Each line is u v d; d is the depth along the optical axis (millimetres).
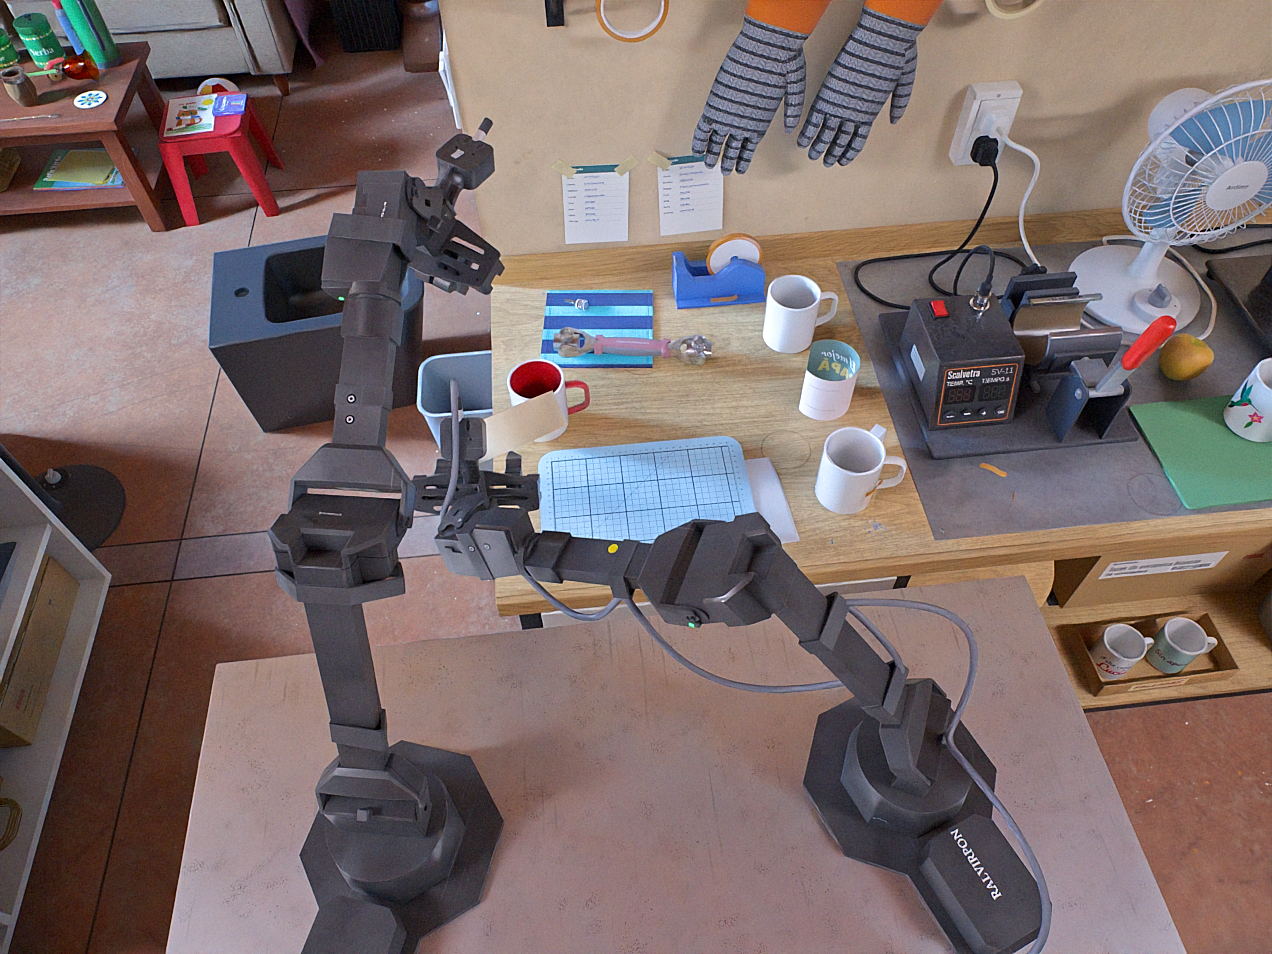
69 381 2601
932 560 1217
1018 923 885
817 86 1339
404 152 3249
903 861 962
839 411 1353
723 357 1443
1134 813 1851
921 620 1141
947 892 913
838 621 817
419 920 934
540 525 1256
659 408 1381
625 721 1067
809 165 1449
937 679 1094
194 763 1935
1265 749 1927
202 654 2086
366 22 3564
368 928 889
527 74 1276
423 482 1050
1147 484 1285
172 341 2692
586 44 1251
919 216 1555
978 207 1553
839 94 1282
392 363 803
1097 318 1477
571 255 1520
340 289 800
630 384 1411
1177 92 1333
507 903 951
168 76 3343
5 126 2632
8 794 1800
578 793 1018
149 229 3006
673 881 962
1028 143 1460
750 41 1208
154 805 1883
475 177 898
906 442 1335
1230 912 1740
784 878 962
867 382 1408
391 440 2458
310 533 729
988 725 1059
